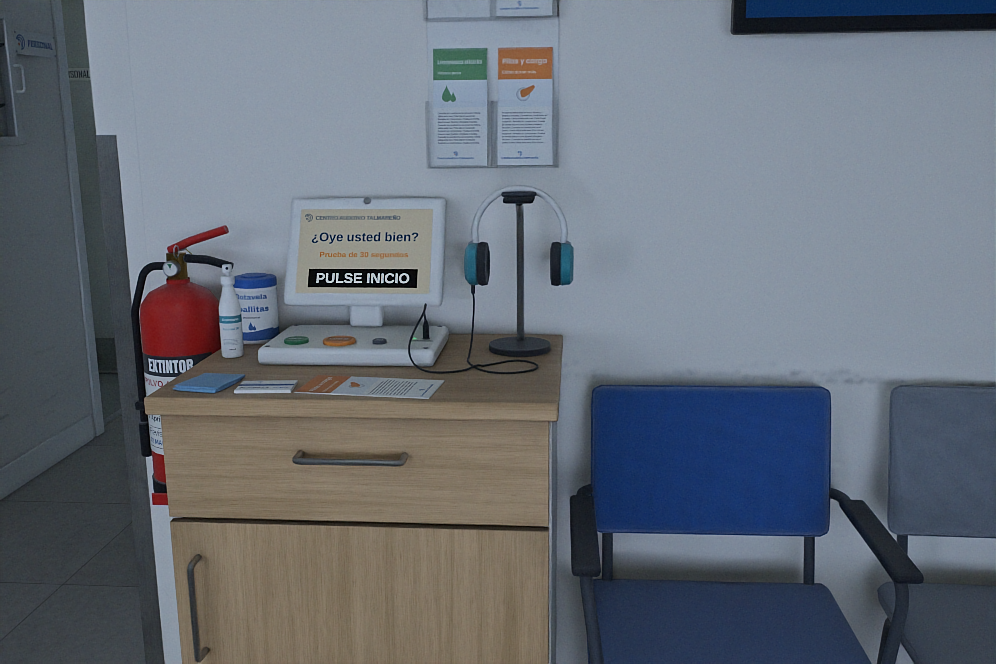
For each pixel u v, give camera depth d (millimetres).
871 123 1709
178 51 1784
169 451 1466
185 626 1528
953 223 1734
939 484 1722
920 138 1708
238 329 1656
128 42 1789
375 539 1469
